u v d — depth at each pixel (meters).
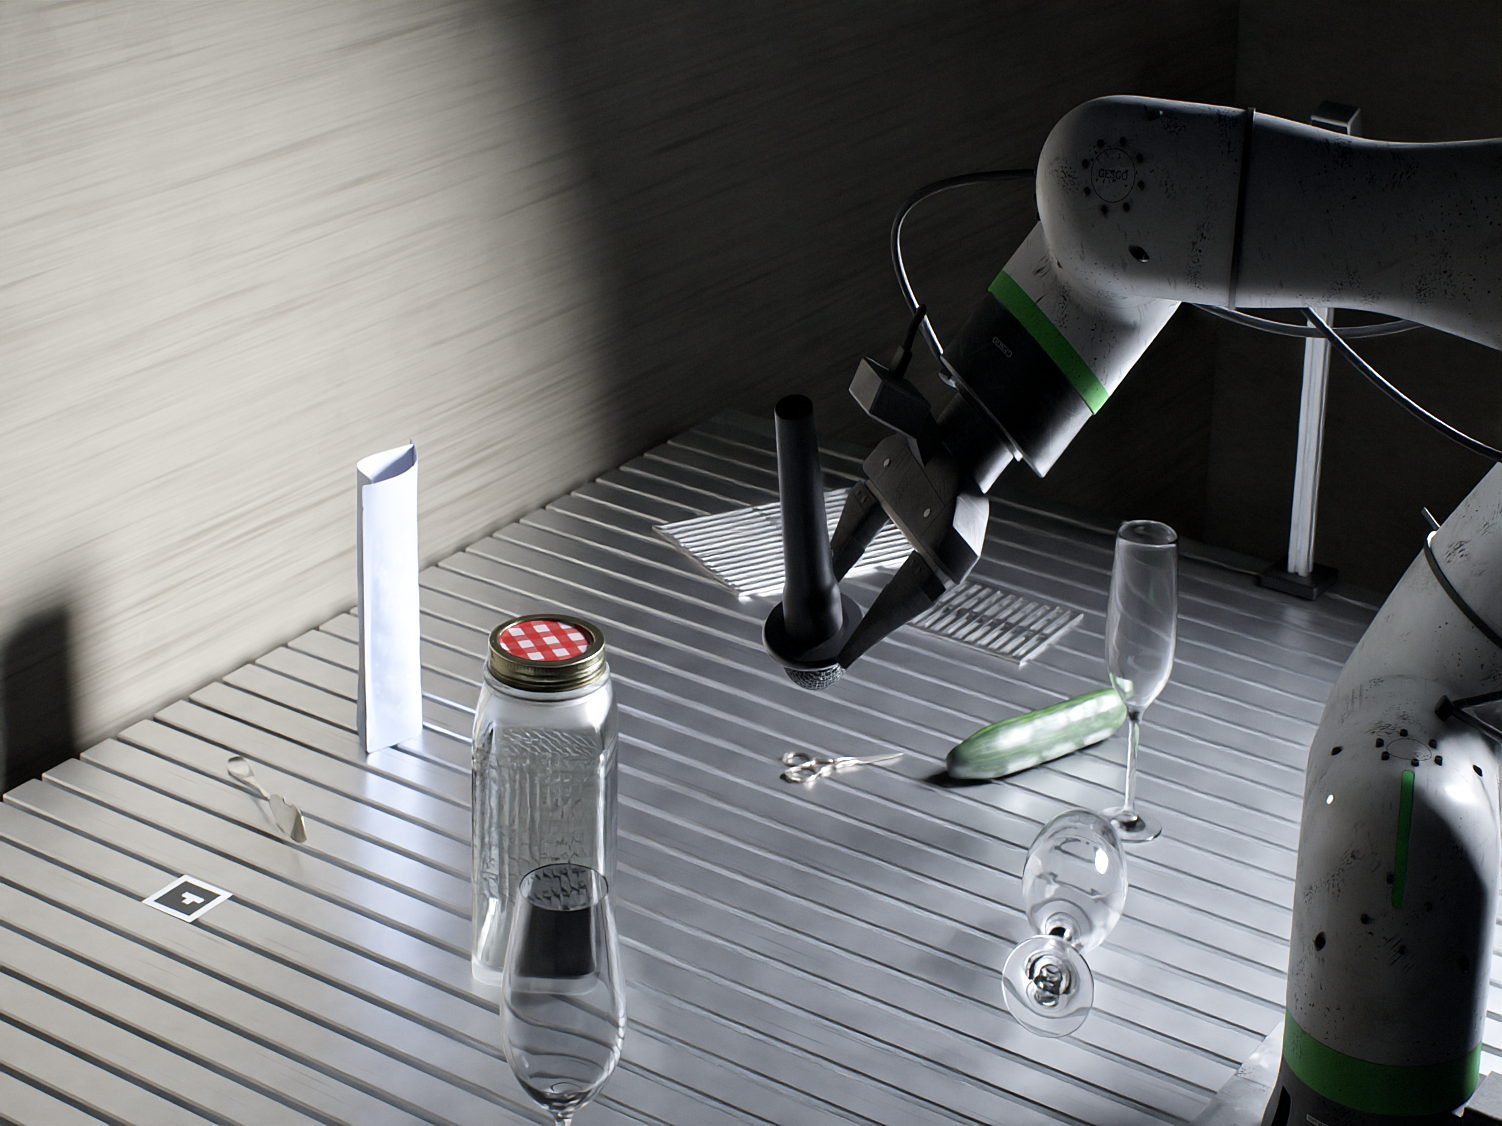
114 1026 2.190
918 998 2.265
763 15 3.425
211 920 2.331
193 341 2.729
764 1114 2.118
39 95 2.518
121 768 2.552
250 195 2.758
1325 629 2.902
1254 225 1.867
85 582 2.667
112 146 2.599
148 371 2.687
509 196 3.086
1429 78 4.371
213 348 2.753
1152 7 4.267
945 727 2.680
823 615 2.048
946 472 2.040
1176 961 2.328
